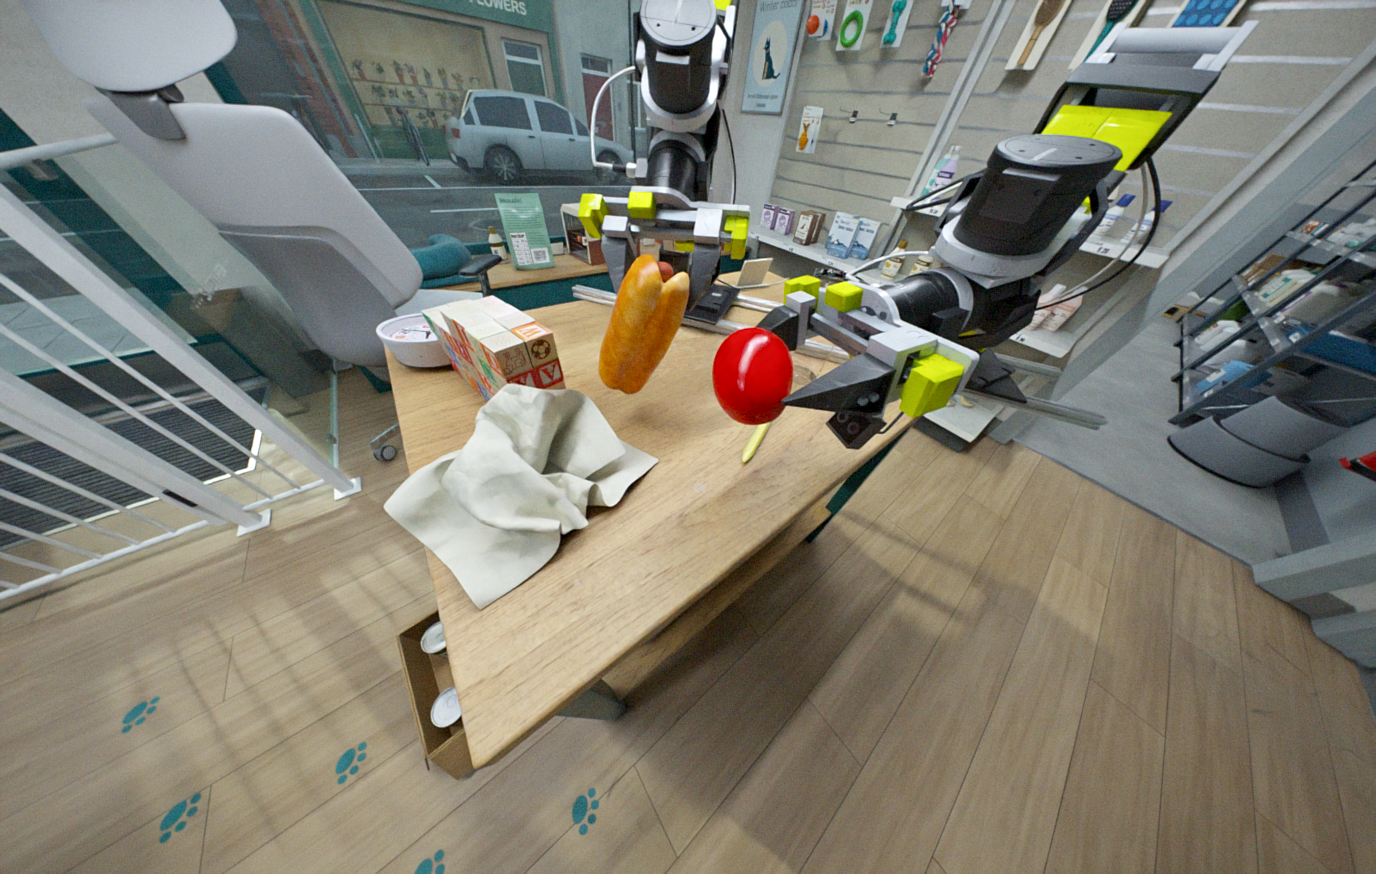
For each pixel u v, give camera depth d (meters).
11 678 0.725
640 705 0.808
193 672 0.770
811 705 0.836
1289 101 0.821
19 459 1.135
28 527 0.970
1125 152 0.219
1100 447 1.746
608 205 0.298
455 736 0.650
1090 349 1.313
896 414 0.463
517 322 0.316
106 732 0.682
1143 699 0.903
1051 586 1.132
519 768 0.711
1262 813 0.746
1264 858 0.692
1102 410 2.031
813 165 1.851
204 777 0.653
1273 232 3.274
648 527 0.301
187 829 0.604
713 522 0.310
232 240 0.697
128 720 0.699
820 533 1.208
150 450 1.210
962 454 1.600
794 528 0.964
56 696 0.713
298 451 0.989
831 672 0.893
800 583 1.066
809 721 0.813
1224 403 1.854
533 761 0.720
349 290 0.810
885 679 0.891
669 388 0.461
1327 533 1.285
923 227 1.573
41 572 0.887
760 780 0.730
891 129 1.513
